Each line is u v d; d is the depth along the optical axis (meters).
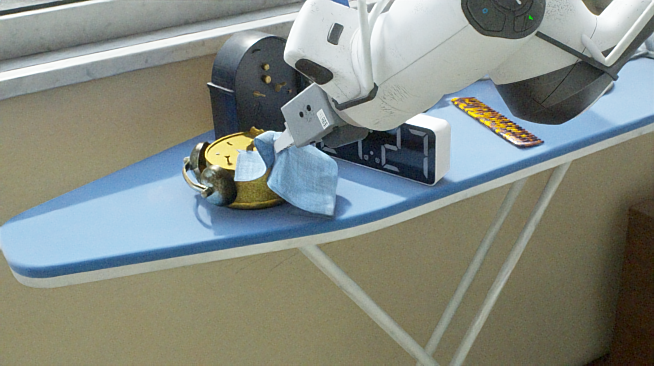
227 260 1.273
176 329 1.270
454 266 1.565
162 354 1.274
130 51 1.036
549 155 0.991
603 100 1.127
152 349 1.260
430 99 0.639
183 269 1.235
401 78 0.615
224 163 0.887
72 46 1.071
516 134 1.024
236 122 0.990
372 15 0.619
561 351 1.874
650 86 1.167
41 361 1.164
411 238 1.474
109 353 1.221
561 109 0.647
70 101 1.047
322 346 1.455
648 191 1.822
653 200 1.711
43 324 1.144
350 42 0.654
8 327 1.118
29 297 1.118
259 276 1.319
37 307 1.130
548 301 1.774
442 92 0.614
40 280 0.814
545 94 0.641
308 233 0.857
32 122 1.031
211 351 1.324
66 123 1.055
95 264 0.815
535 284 1.725
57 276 0.813
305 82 1.061
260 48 0.993
